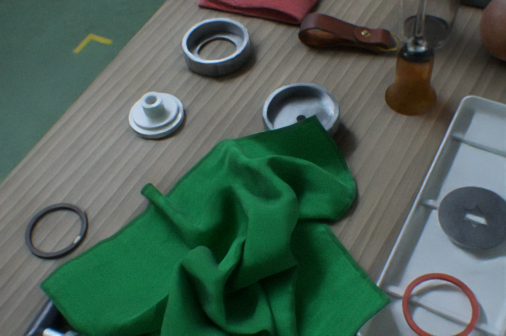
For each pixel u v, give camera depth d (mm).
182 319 502
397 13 771
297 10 772
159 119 688
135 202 640
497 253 561
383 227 592
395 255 563
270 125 641
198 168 656
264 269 540
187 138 685
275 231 537
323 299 553
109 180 661
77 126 713
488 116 655
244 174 622
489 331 512
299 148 632
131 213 633
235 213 601
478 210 589
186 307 509
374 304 520
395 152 644
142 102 683
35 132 1935
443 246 570
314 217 597
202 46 772
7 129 1955
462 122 654
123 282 579
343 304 546
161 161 669
